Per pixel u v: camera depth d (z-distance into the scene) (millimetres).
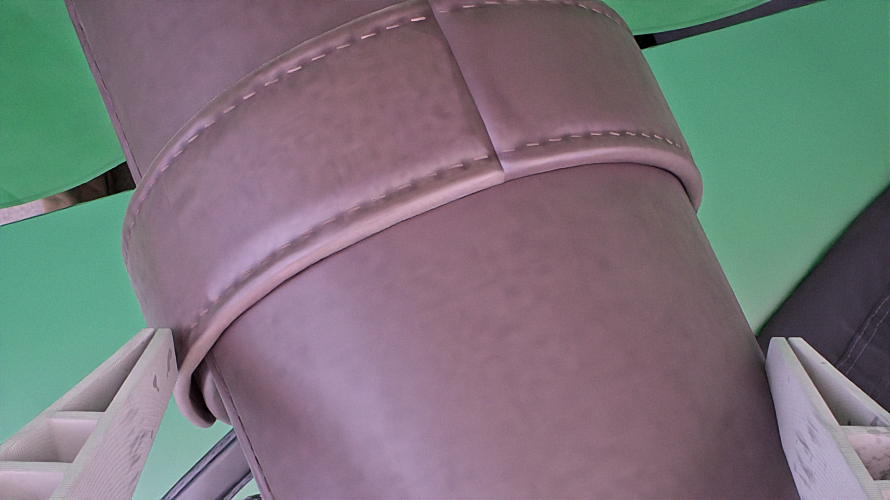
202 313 151
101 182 1340
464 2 143
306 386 144
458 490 134
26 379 622
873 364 586
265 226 142
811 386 138
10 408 623
